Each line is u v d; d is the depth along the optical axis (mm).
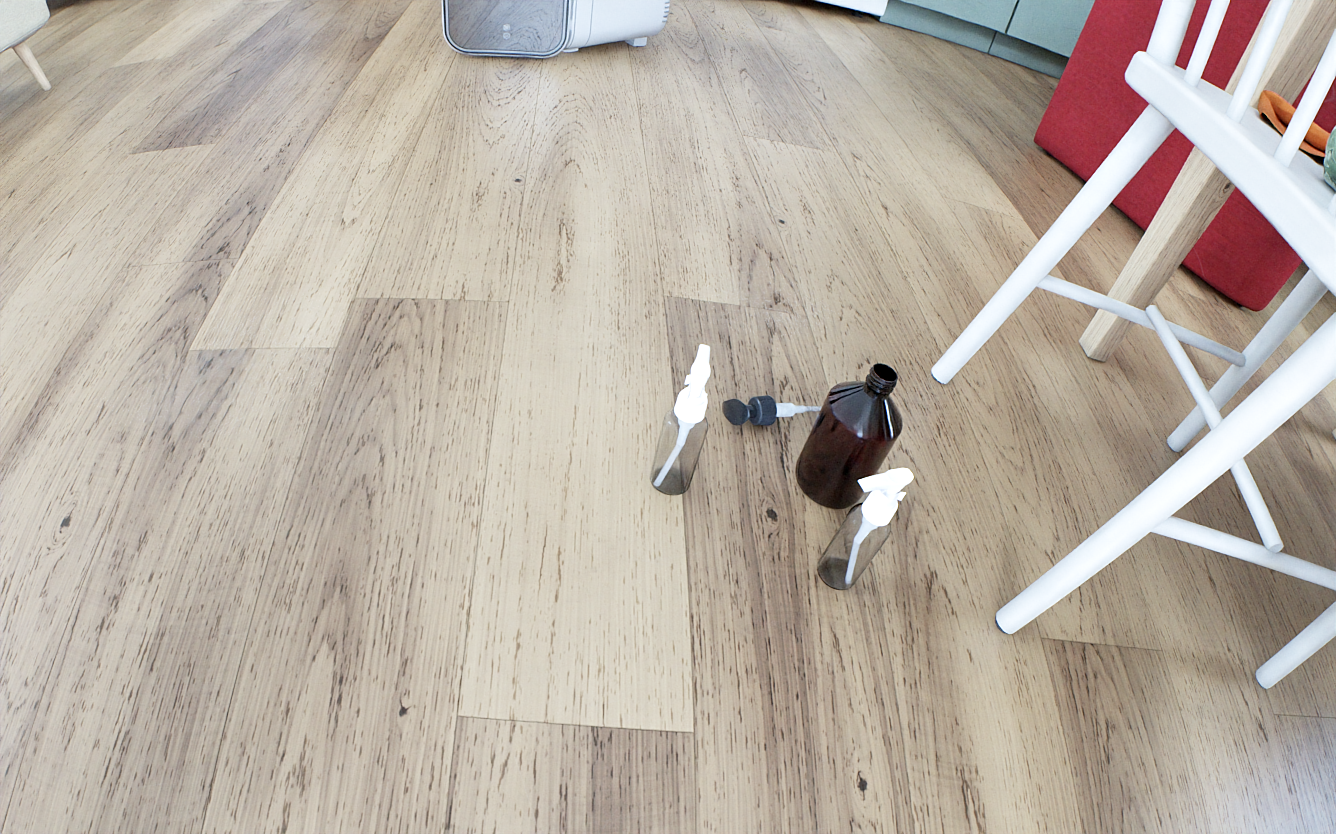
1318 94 227
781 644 606
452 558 642
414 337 785
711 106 1157
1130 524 462
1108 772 546
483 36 1207
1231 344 928
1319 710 572
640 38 1311
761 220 939
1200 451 391
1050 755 555
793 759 557
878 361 793
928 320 844
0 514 669
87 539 652
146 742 556
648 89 1185
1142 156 446
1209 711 574
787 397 752
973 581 642
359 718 571
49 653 593
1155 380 836
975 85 1452
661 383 754
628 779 550
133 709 570
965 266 927
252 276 852
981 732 567
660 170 1002
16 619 609
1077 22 1443
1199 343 602
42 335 814
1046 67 1654
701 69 1268
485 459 697
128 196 989
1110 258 1014
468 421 721
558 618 615
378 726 568
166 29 1519
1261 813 517
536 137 1050
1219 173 532
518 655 599
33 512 670
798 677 592
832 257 902
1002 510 688
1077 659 602
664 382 755
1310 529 713
